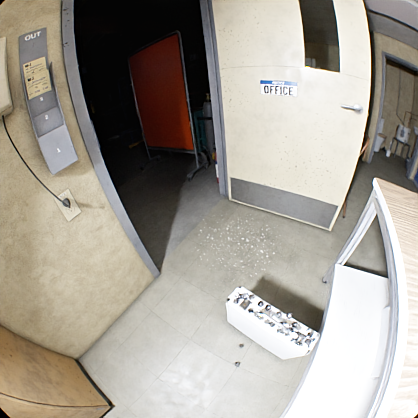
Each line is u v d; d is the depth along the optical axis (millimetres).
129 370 598
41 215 430
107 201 686
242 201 1638
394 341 135
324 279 906
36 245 420
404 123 2097
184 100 1684
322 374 374
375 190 506
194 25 3444
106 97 6820
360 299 585
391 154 2650
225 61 934
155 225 1550
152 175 2386
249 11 600
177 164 2585
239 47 820
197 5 2859
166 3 3026
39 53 202
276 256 1162
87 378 469
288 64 751
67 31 231
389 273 271
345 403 211
